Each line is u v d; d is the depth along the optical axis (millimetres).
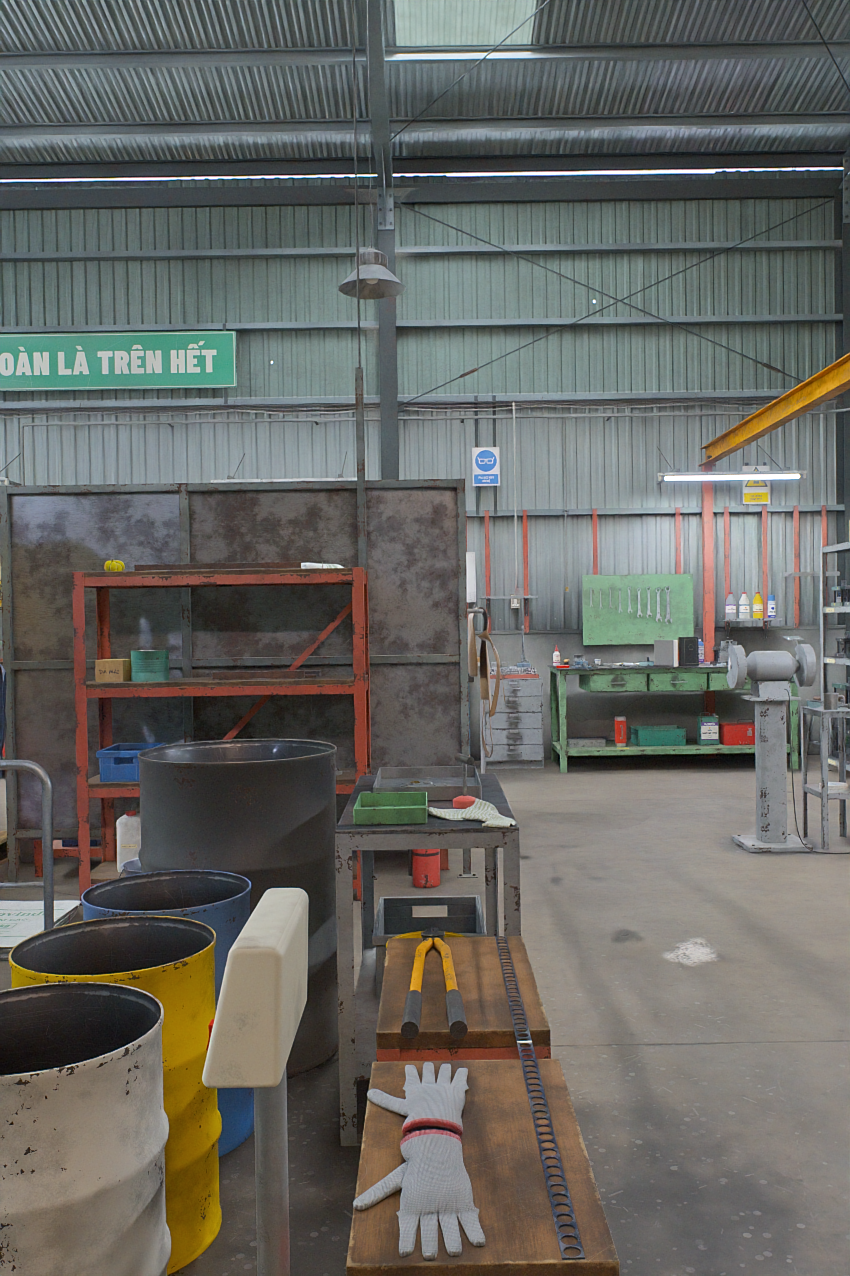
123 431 9517
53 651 5229
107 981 1988
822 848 5675
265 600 5227
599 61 8127
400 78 8305
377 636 5232
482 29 7775
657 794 7512
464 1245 1194
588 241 9496
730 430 8473
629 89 8470
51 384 9385
